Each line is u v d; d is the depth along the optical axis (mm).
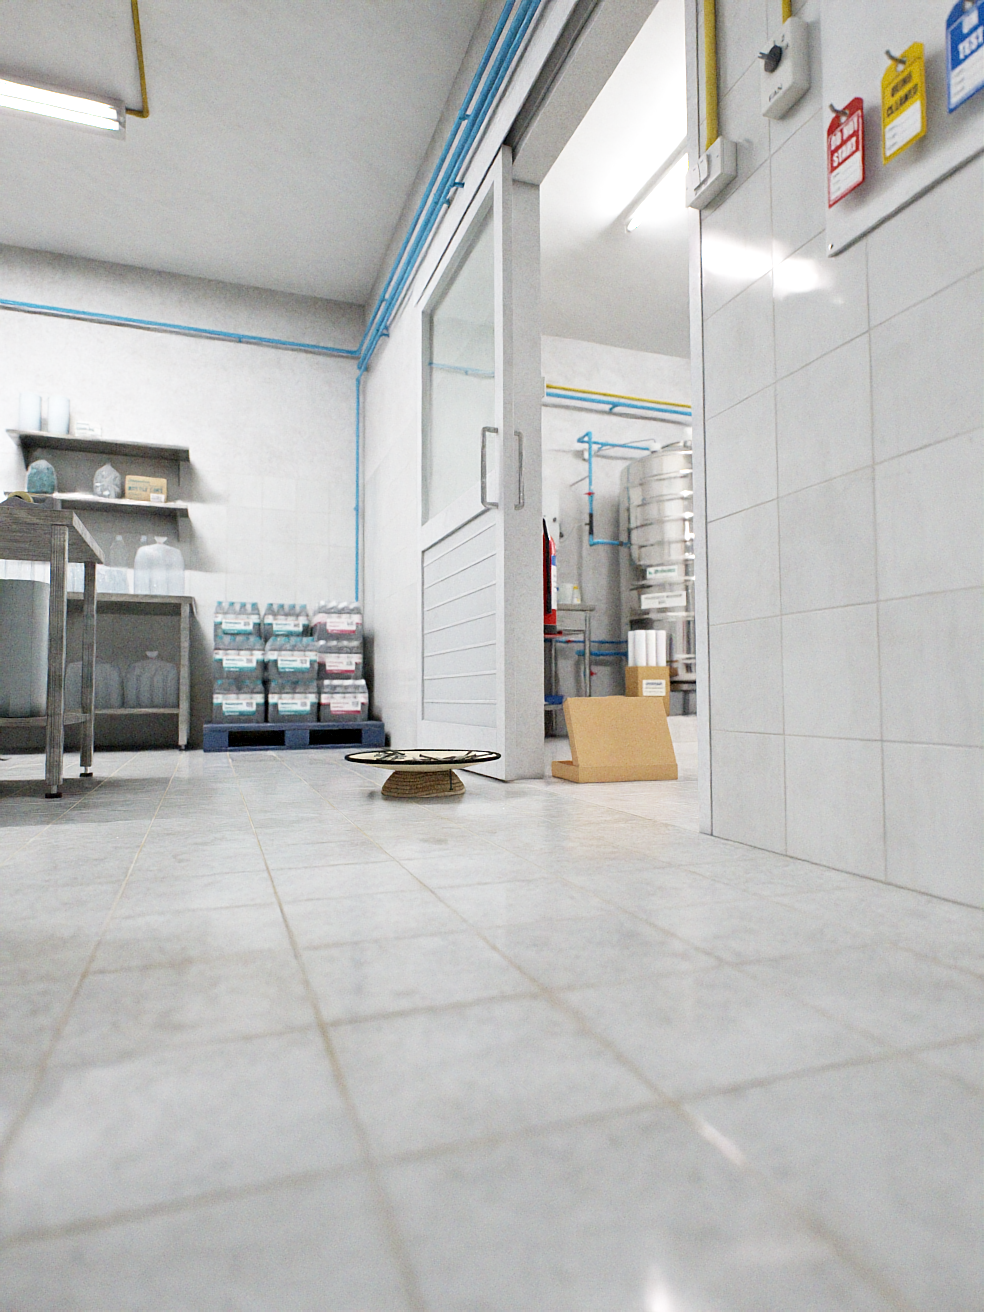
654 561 4860
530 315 2654
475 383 2812
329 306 5023
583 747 2478
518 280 2645
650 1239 393
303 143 3613
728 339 1494
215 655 4095
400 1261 380
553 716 5329
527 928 920
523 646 2585
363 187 3927
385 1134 488
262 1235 398
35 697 2242
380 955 826
